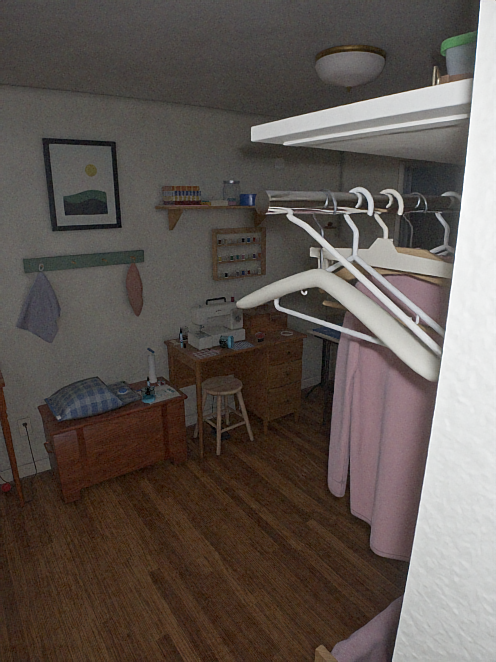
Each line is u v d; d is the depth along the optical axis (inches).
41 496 99.64
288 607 71.89
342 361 43.63
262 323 126.03
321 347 160.33
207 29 60.27
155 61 74.18
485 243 9.00
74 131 95.17
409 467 38.10
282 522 92.19
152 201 109.85
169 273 117.51
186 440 112.96
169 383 115.93
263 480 106.57
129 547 84.96
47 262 98.04
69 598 72.97
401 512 39.45
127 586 75.83
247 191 125.65
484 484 9.92
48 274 99.44
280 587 75.92
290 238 139.30
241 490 102.80
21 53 67.39
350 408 41.72
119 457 102.48
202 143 113.89
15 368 99.97
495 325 9.13
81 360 108.93
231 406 141.19
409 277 34.42
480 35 8.25
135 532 89.05
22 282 96.54
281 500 99.22
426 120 15.11
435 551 11.41
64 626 67.69
